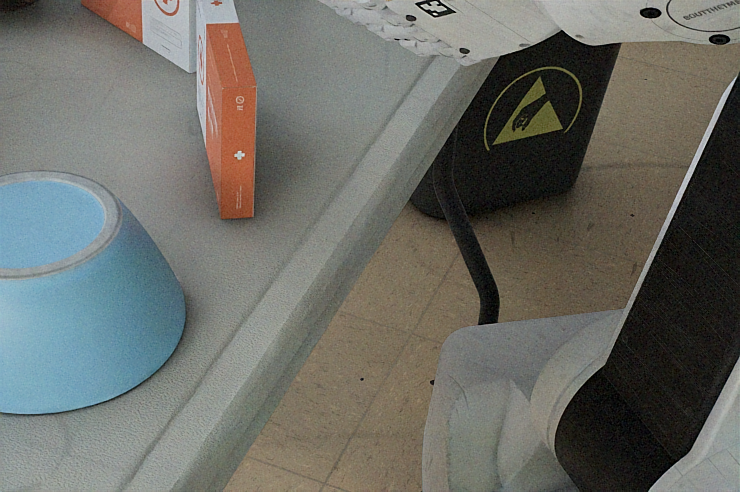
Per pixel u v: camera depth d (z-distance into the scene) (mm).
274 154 874
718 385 976
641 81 2482
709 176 975
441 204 1642
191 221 810
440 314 1916
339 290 813
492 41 697
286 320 745
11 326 660
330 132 899
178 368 709
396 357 1838
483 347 1290
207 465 664
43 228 694
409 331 1882
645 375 1040
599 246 2071
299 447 1692
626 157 2275
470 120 1962
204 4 836
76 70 938
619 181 2216
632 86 2465
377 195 848
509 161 2057
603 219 2128
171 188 836
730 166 957
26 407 670
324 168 865
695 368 992
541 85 1984
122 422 675
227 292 761
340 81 952
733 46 2616
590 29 615
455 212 1643
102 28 988
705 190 979
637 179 2225
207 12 828
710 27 586
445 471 1231
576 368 1100
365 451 1695
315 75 956
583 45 1972
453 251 2035
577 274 2012
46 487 638
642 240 2091
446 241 2053
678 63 2546
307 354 782
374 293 1942
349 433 1718
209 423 679
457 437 1231
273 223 815
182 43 937
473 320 1911
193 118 901
